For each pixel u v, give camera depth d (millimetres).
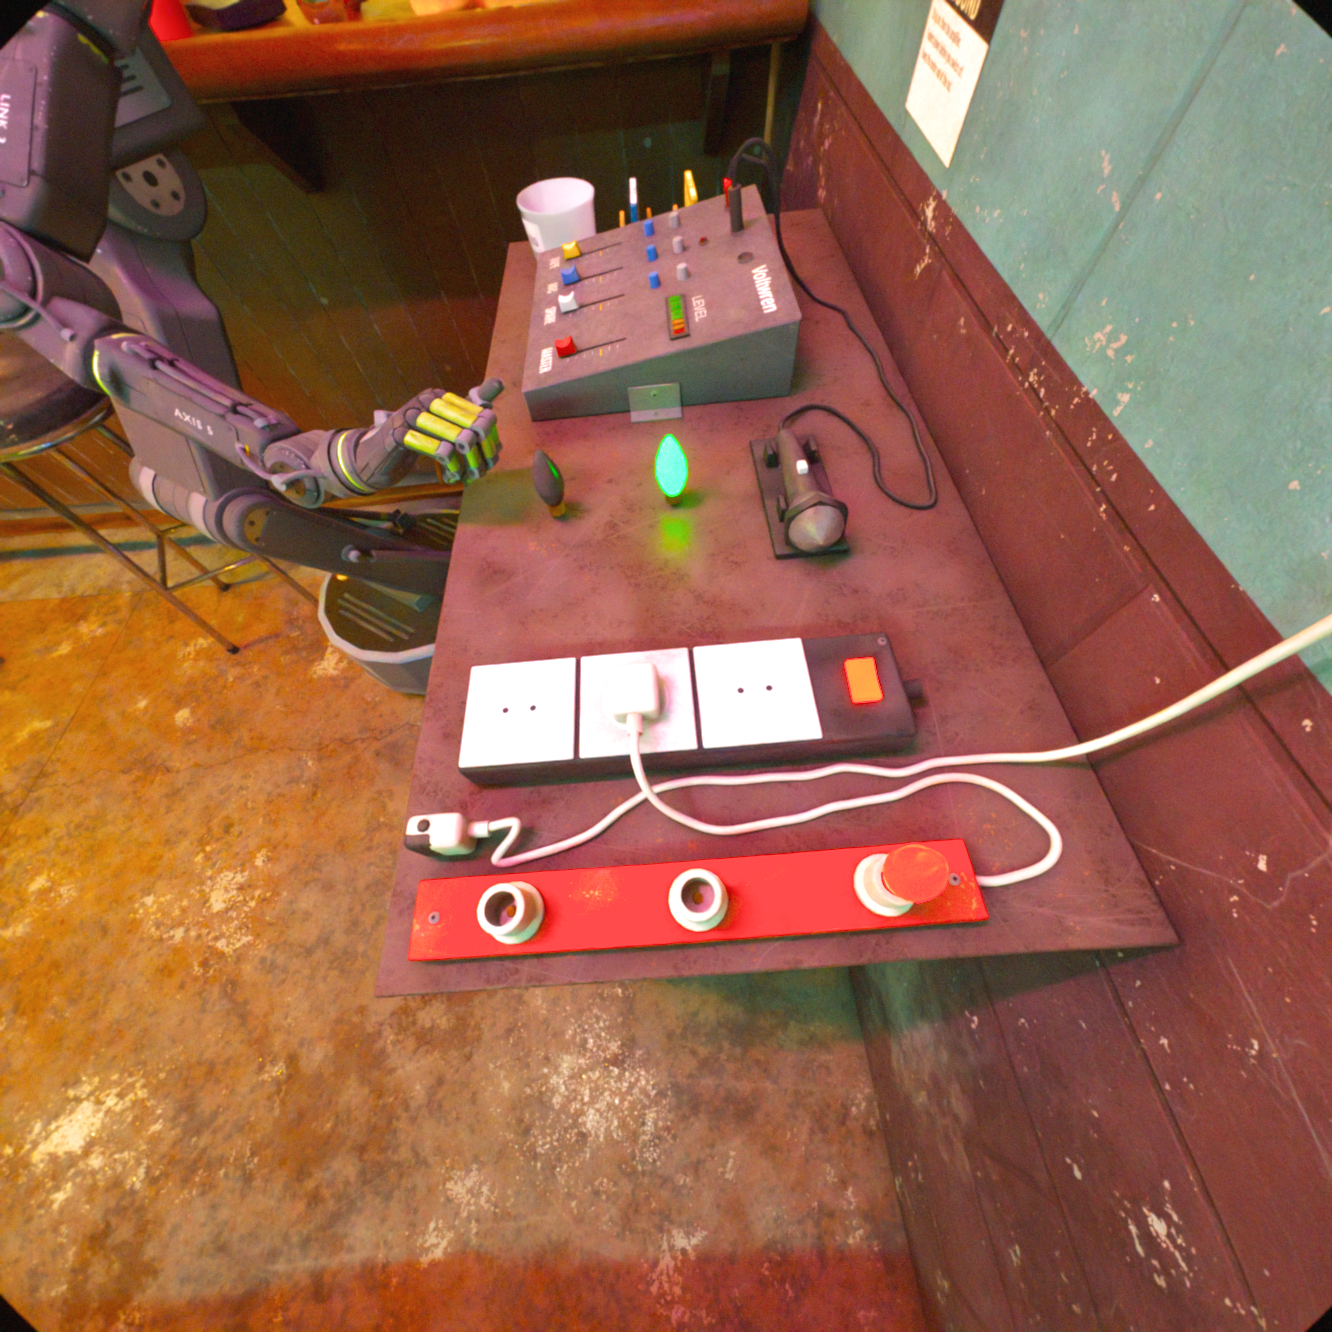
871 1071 1003
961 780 382
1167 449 311
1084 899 343
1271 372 259
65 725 1520
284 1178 997
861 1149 960
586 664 409
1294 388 251
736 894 340
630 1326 877
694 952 343
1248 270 267
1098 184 346
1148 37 310
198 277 1271
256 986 1155
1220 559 287
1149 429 321
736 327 558
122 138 596
